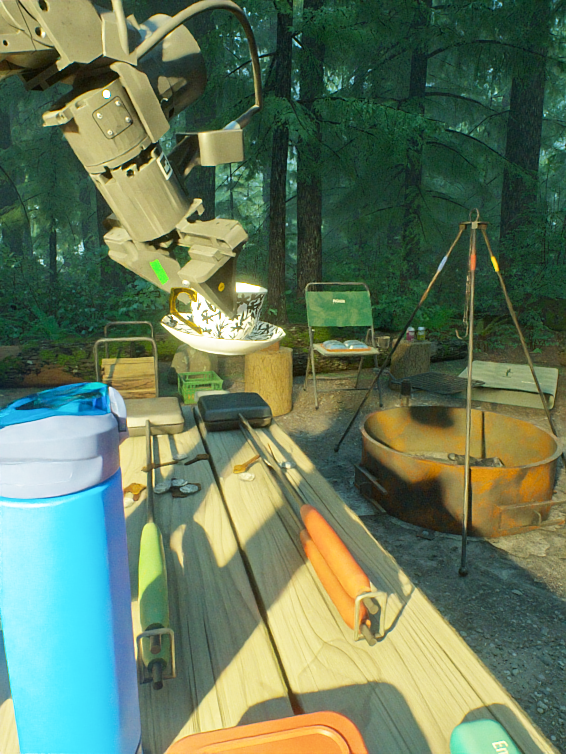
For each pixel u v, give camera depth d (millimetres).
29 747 276
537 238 9665
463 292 11191
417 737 347
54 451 238
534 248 10022
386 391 4290
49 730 269
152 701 375
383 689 387
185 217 397
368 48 9805
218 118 7580
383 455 2148
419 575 1748
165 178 375
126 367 3410
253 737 287
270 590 505
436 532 2017
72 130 335
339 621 461
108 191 368
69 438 240
